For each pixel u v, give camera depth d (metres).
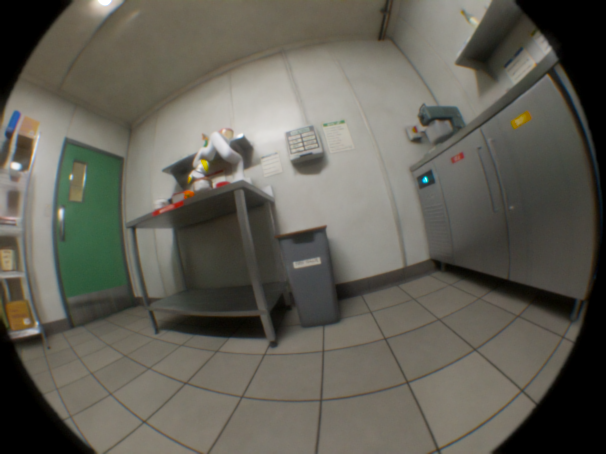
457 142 0.657
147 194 1.689
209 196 0.870
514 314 0.289
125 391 0.292
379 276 1.246
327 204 1.349
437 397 0.227
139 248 1.674
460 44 0.541
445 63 0.828
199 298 1.127
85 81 0.692
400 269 1.220
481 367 0.218
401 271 1.218
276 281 1.376
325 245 0.948
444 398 0.208
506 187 0.392
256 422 0.311
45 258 0.531
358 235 1.296
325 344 0.738
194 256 1.517
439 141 0.958
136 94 1.394
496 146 0.394
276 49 1.505
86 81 0.704
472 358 0.280
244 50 1.436
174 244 1.471
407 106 1.272
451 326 0.506
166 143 1.687
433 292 0.868
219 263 1.468
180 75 1.472
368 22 1.139
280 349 0.763
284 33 1.302
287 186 1.408
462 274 0.890
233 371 0.599
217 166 1.530
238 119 1.531
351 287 1.277
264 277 1.394
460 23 0.384
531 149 0.213
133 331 0.916
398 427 0.192
